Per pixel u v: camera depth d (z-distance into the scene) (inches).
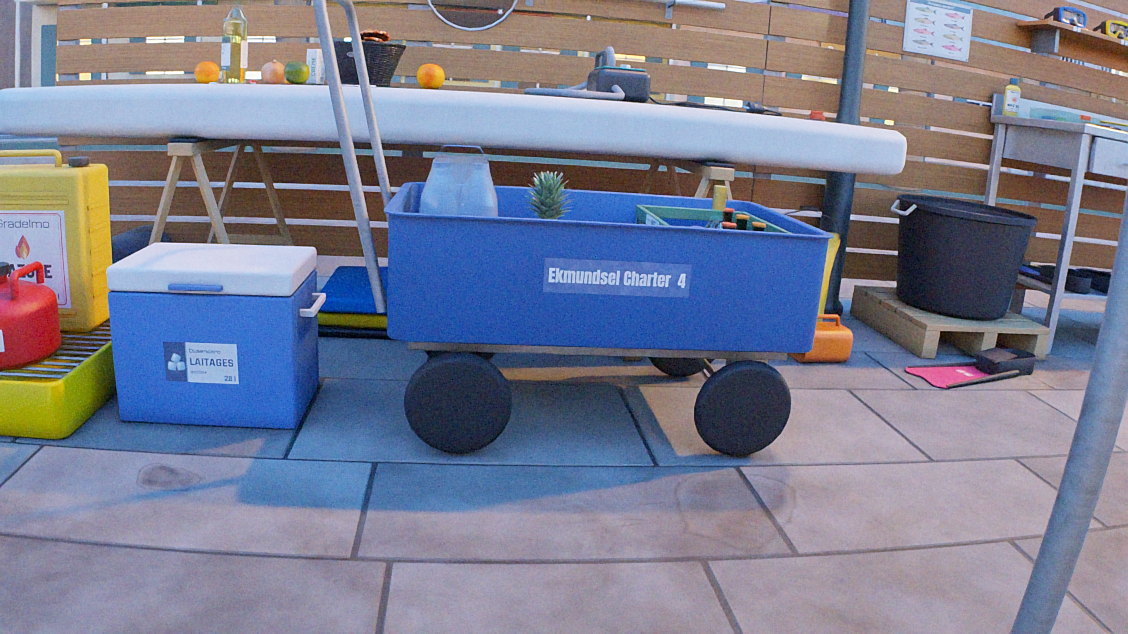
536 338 62.22
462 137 81.22
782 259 62.78
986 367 94.38
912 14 113.51
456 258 59.70
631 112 83.27
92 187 69.99
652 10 109.64
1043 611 16.29
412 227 58.65
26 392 57.94
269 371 64.66
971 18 114.66
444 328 61.12
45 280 69.24
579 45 109.93
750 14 111.28
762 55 113.20
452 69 108.84
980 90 118.45
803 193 119.92
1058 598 16.14
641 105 84.21
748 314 63.76
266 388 65.04
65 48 100.54
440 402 62.57
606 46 110.39
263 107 77.60
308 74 81.39
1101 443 15.09
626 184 116.39
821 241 62.80
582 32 109.45
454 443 63.69
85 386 63.37
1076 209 100.76
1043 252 128.06
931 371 94.14
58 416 59.09
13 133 82.26
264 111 77.72
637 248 61.13
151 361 63.16
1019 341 106.02
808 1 111.60
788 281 63.38
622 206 81.18
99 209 71.96
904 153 93.55
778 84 114.70
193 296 62.16
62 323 70.63
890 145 92.08
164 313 62.19
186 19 102.06
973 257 99.80
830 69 114.90
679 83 113.06
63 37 100.04
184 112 77.15
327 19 55.26
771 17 111.73
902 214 104.46
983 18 115.09
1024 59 117.77
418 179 112.63
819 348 94.22
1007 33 116.21
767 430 66.76
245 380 64.63
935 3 113.37
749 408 65.95
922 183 121.75
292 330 64.04
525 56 109.51
